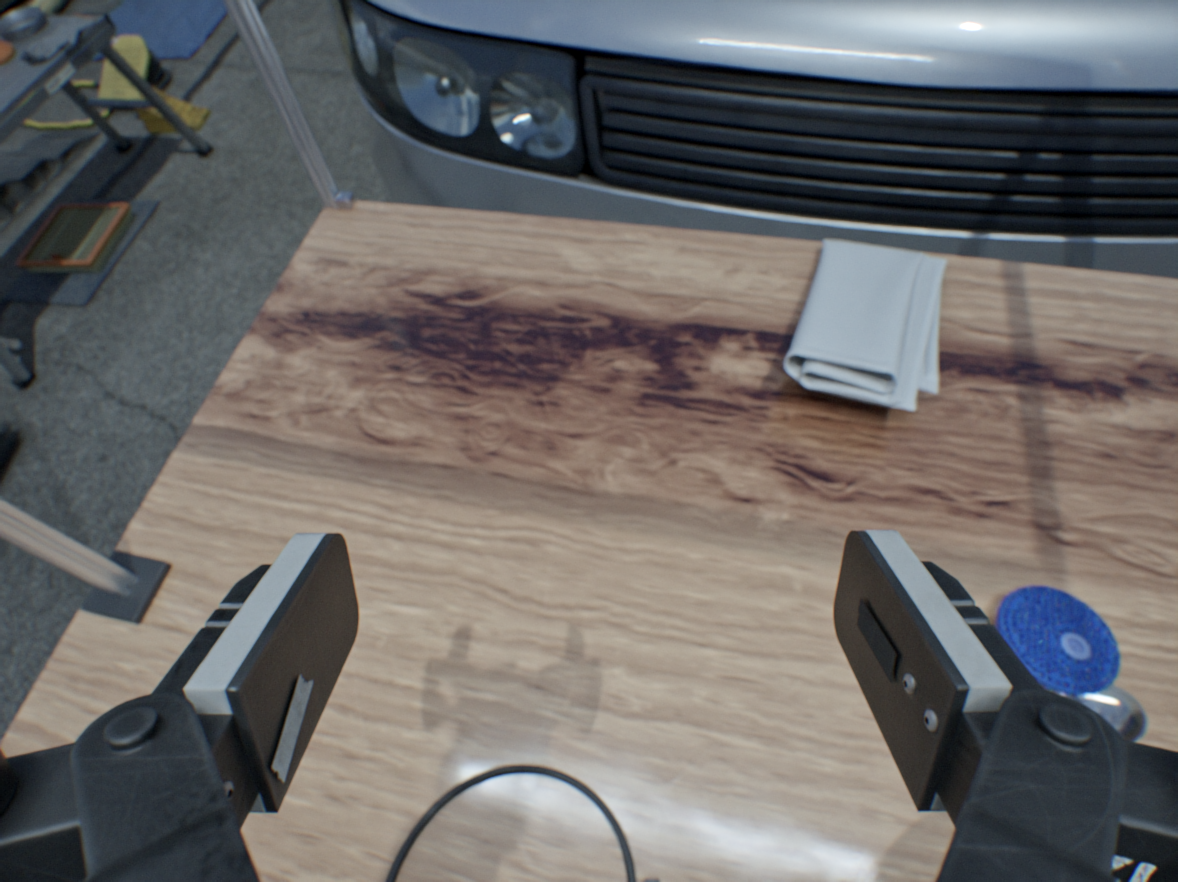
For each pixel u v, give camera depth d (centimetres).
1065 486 60.7
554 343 74.3
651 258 80.0
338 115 237.6
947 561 58.0
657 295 76.8
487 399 71.0
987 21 72.7
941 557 58.2
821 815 48.8
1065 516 59.3
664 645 56.2
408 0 92.0
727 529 61.2
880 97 77.9
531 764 51.7
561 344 74.1
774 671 54.4
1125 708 49.7
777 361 70.7
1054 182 78.9
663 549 60.7
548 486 65.0
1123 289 72.2
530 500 64.3
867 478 62.8
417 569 61.5
